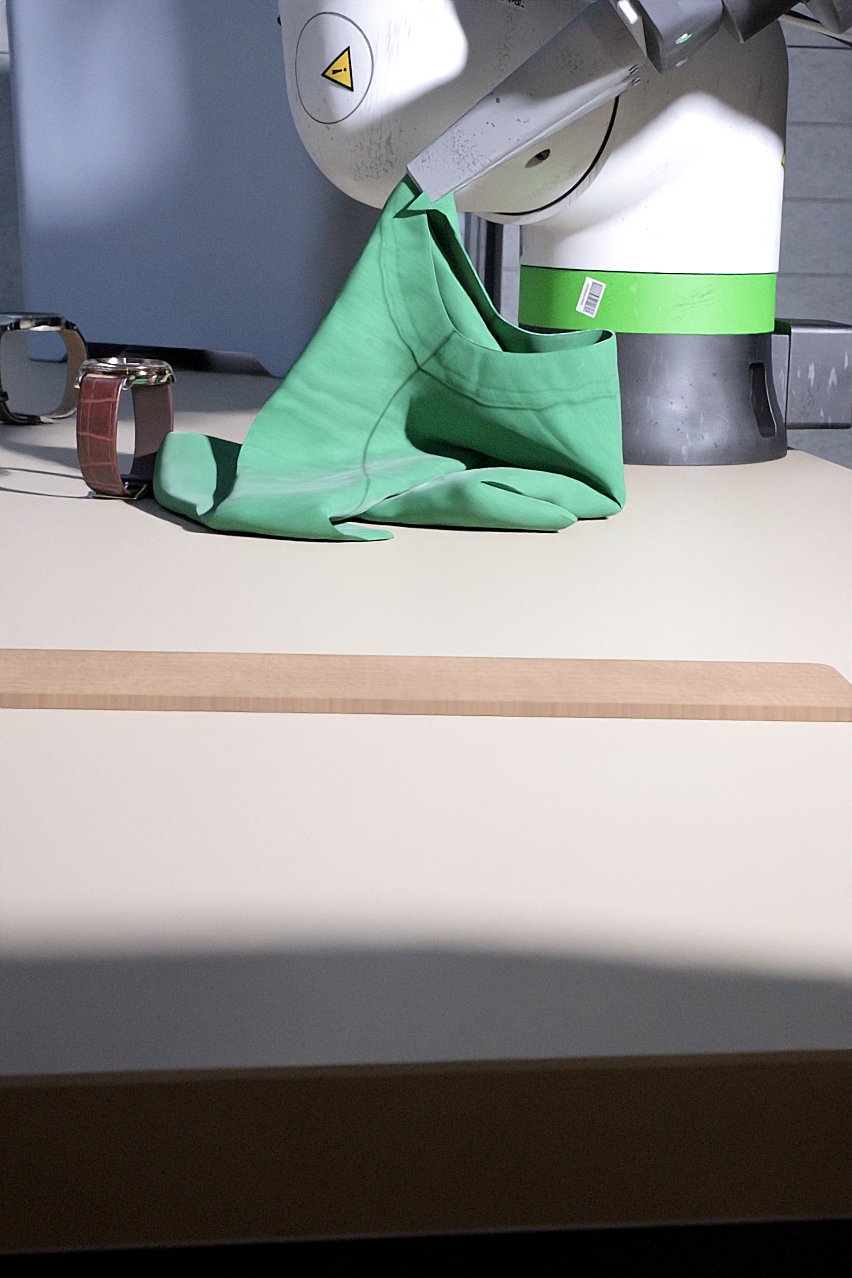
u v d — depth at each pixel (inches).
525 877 19.39
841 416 50.10
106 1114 14.98
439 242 40.31
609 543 37.34
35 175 67.17
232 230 64.78
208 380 63.97
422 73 41.64
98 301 67.07
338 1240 15.81
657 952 17.61
